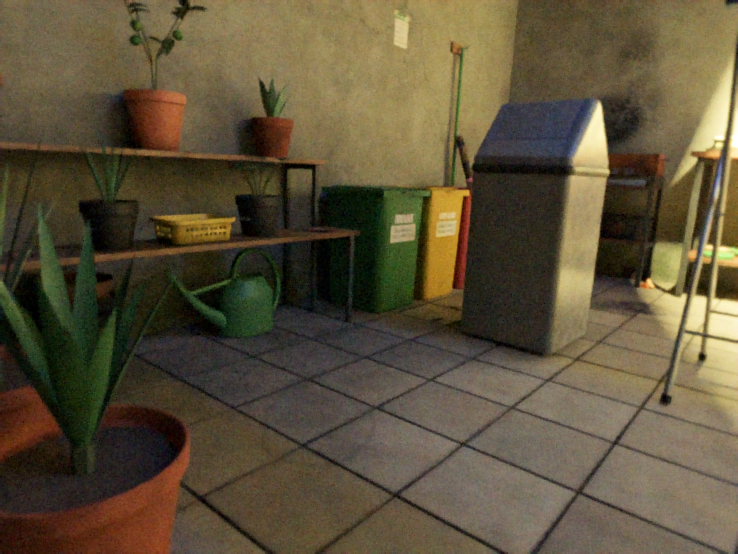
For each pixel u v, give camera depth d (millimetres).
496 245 1758
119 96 1581
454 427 1206
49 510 582
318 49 2164
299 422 1200
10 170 1395
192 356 1582
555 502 942
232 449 1073
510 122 1780
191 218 1581
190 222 1422
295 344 1728
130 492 573
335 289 2255
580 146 1590
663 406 1366
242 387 1375
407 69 2643
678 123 2929
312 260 2077
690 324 2176
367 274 2119
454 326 2007
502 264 1752
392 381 1456
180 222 1400
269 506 898
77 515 542
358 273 2151
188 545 798
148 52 1627
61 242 1521
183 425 723
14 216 1419
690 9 2827
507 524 877
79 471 646
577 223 1679
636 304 2489
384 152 2607
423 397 1360
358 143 2447
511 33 3432
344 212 2148
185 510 879
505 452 1106
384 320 2049
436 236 2355
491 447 1124
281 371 1494
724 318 2298
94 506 549
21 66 1377
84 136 1523
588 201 1724
